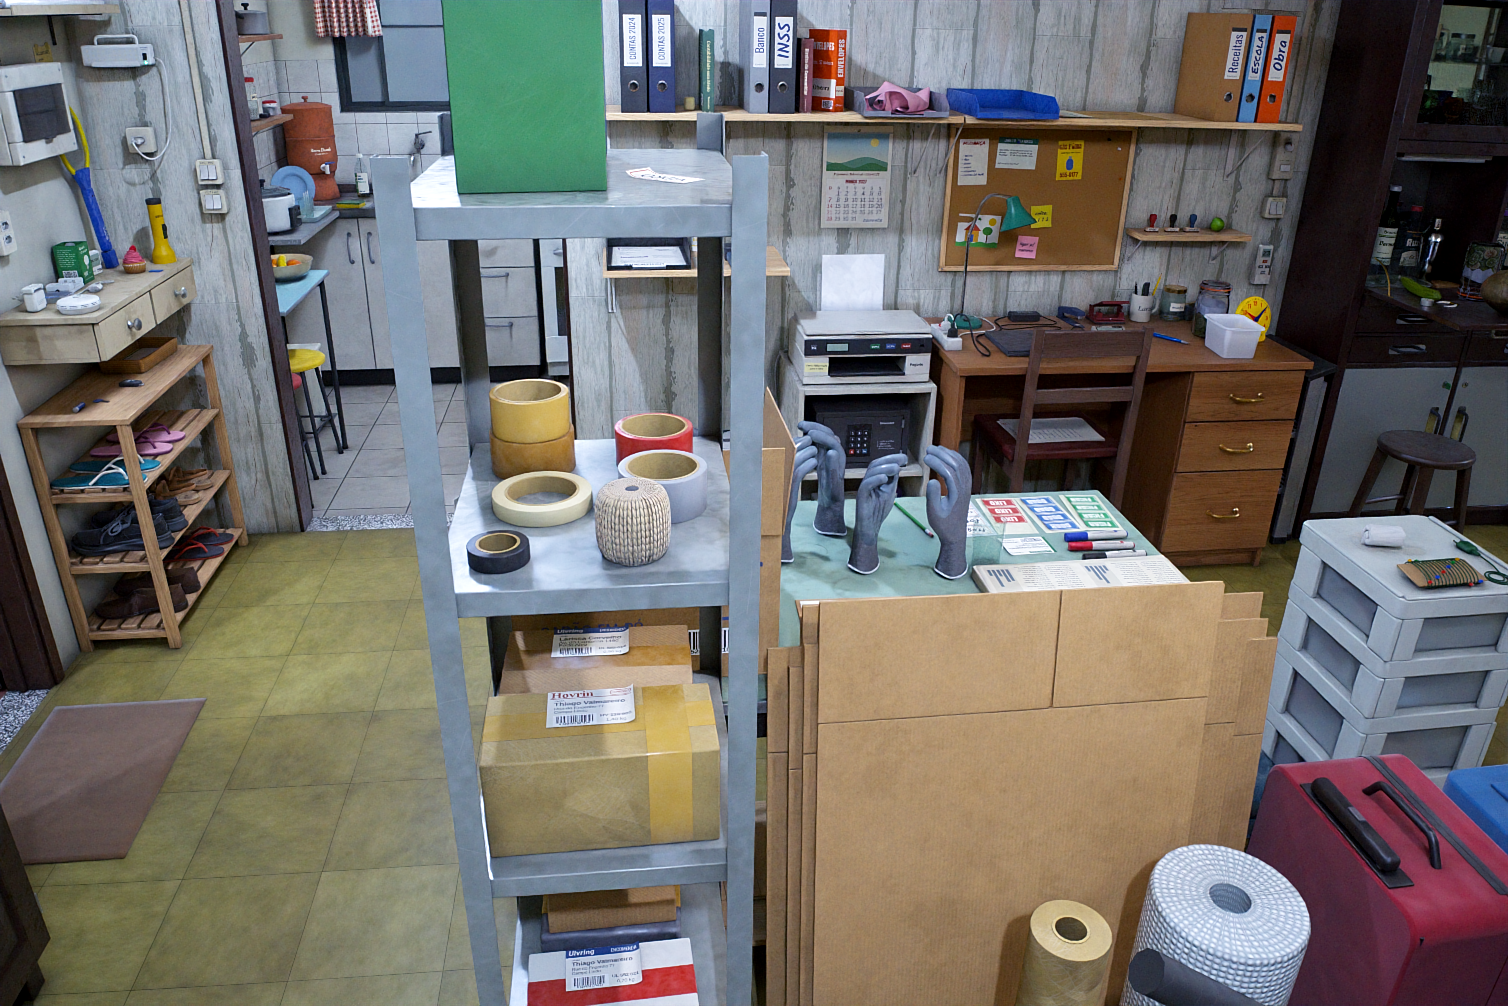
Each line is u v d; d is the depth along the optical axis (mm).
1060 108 3552
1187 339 3593
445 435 4705
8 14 2475
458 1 866
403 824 2470
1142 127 3612
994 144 3562
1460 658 2217
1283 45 3267
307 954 2116
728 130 3449
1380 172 3377
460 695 1059
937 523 1923
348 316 5113
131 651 3096
